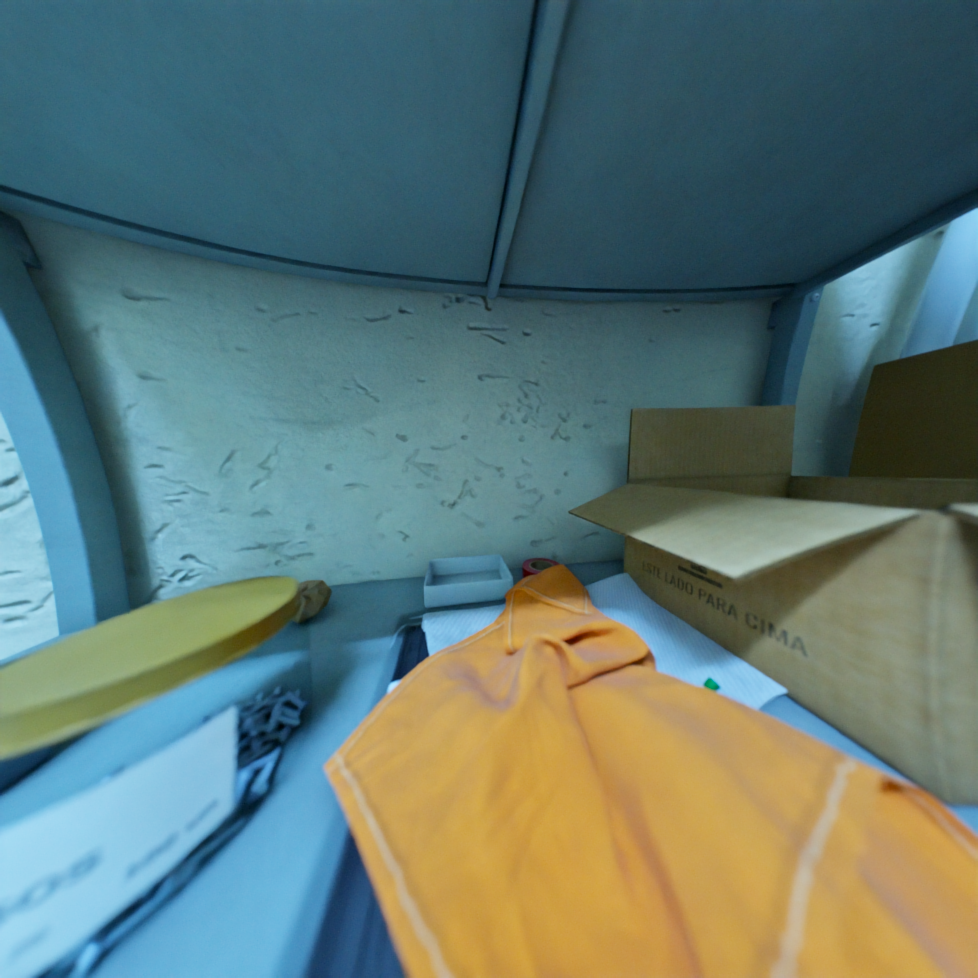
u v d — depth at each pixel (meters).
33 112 0.230
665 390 0.441
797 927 0.104
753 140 0.231
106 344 0.333
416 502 0.400
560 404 0.417
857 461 0.458
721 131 0.222
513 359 0.399
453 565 0.401
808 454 0.492
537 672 0.166
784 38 0.191
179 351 0.341
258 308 0.346
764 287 0.412
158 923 0.130
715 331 0.442
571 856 0.124
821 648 0.188
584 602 0.269
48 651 0.138
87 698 0.113
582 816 0.129
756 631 0.217
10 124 0.241
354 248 0.292
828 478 0.355
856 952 0.112
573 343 0.410
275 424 0.361
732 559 0.157
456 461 0.402
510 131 0.204
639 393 0.435
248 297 0.344
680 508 0.230
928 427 0.412
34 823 0.112
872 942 0.111
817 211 0.301
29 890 0.114
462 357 0.387
